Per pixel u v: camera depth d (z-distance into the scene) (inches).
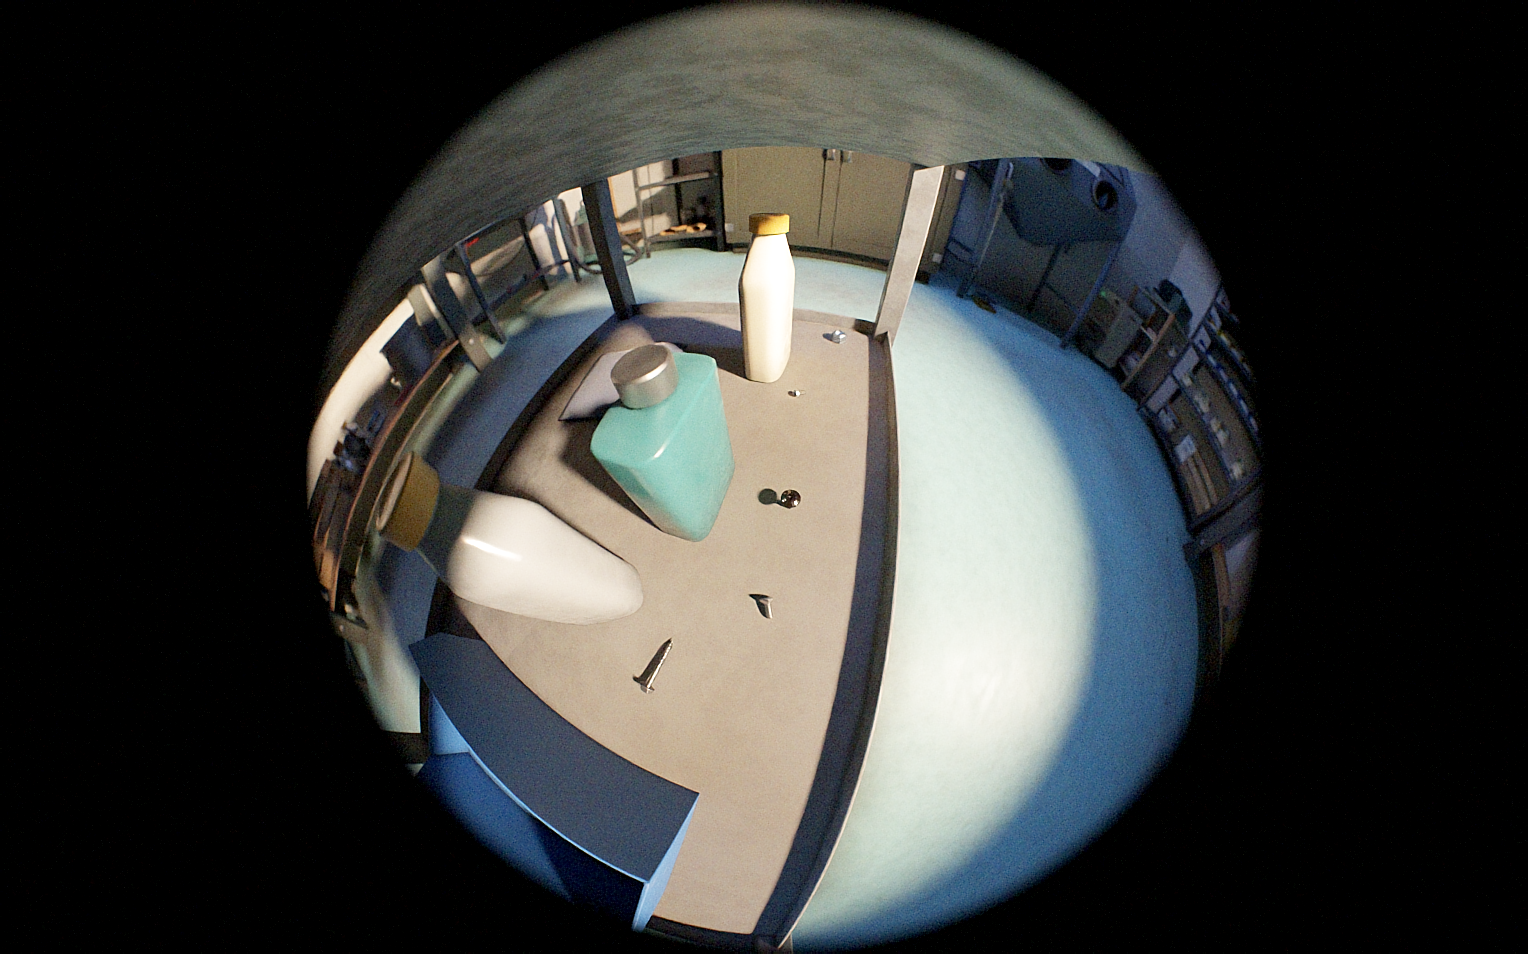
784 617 8.78
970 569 15.92
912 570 15.98
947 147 3.38
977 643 13.25
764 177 31.08
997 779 7.34
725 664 7.81
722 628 8.46
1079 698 9.12
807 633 8.51
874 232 37.30
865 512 10.94
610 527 10.05
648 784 4.47
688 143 5.69
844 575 9.61
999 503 18.66
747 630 8.48
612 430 5.78
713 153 28.20
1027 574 15.49
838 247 41.44
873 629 8.58
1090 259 29.04
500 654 6.25
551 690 6.16
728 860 3.11
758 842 3.84
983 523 17.73
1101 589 13.92
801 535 10.36
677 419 6.09
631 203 48.00
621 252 14.86
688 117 2.80
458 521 2.60
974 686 11.73
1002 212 33.95
